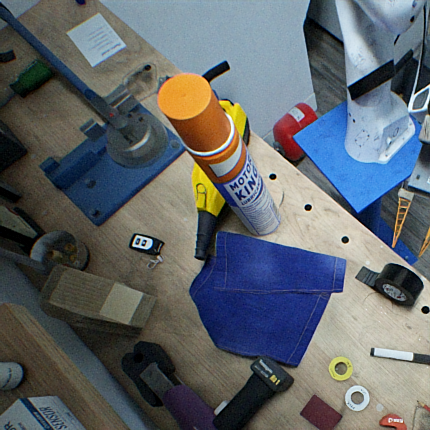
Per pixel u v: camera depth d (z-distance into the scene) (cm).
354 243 53.2
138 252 54.1
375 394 48.4
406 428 45.2
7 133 56.3
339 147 73.2
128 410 46.7
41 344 32.0
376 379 48.8
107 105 53.7
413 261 139.5
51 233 52.3
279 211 54.7
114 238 54.8
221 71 97.7
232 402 43.8
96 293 47.2
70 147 58.6
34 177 57.7
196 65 101.9
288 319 50.7
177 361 50.3
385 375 48.8
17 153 57.4
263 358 44.7
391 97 61.8
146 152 55.2
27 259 48.0
